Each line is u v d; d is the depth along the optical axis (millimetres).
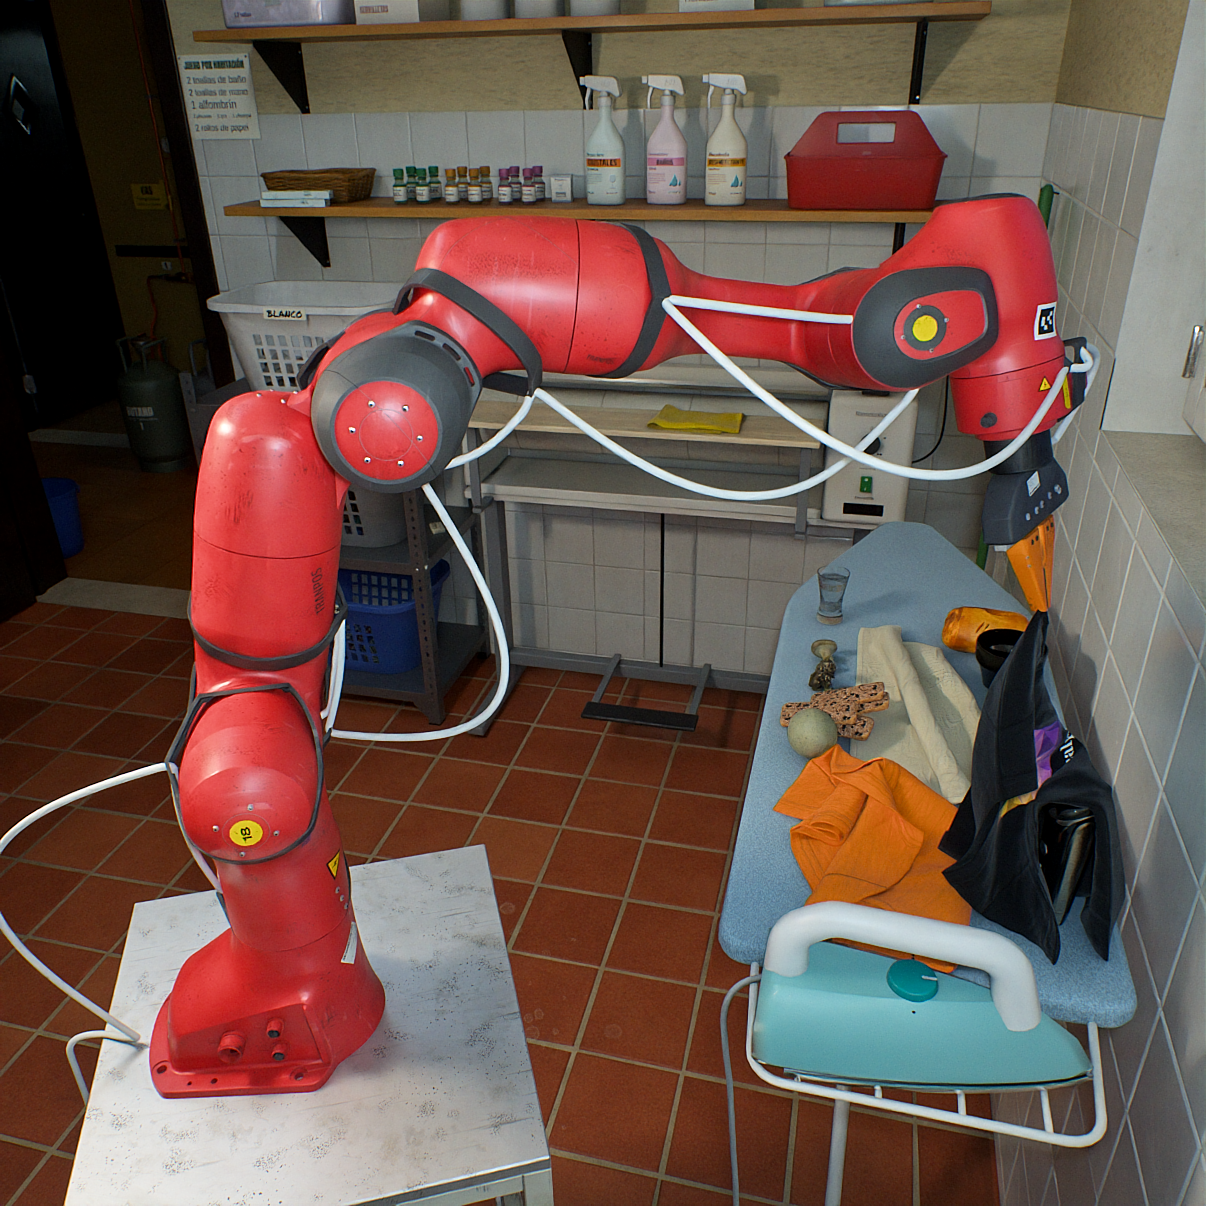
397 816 2539
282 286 2783
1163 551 1129
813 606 1593
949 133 2291
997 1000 828
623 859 2379
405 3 2255
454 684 3089
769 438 2213
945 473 683
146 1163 887
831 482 2328
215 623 777
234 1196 859
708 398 2437
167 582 3771
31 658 3287
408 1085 952
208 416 2625
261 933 907
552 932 2179
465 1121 917
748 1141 1741
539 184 2455
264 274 2863
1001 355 783
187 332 4834
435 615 3021
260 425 726
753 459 2433
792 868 1065
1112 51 1669
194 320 4796
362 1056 981
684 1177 1687
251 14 2330
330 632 827
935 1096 1810
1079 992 914
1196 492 1259
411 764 2729
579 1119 1784
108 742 2848
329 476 762
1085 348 804
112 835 2491
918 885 1018
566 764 2715
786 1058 856
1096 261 1627
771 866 1068
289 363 2734
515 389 761
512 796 2598
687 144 2437
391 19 2280
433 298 704
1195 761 966
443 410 679
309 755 815
